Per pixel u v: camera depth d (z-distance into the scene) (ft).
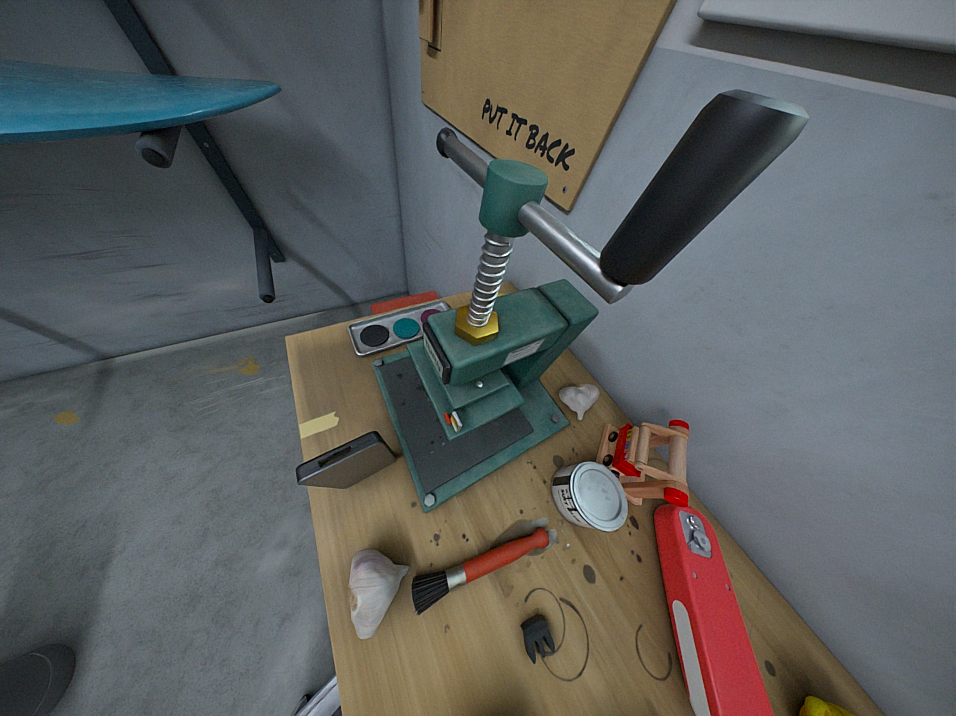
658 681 0.839
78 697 2.180
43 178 2.354
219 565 2.786
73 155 2.332
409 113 2.704
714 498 1.166
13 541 2.647
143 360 3.983
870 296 0.646
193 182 2.836
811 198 0.676
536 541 0.975
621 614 0.925
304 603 2.720
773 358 0.841
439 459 1.060
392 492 1.037
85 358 3.767
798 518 0.920
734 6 0.652
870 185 0.599
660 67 0.853
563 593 0.934
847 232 0.645
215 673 2.365
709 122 0.174
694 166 0.186
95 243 2.855
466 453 1.093
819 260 0.697
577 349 1.634
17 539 2.660
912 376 0.631
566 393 1.321
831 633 0.945
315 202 3.562
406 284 5.714
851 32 0.536
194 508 3.034
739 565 1.085
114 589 2.566
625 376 1.378
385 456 0.909
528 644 0.811
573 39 1.031
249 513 3.089
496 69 1.431
